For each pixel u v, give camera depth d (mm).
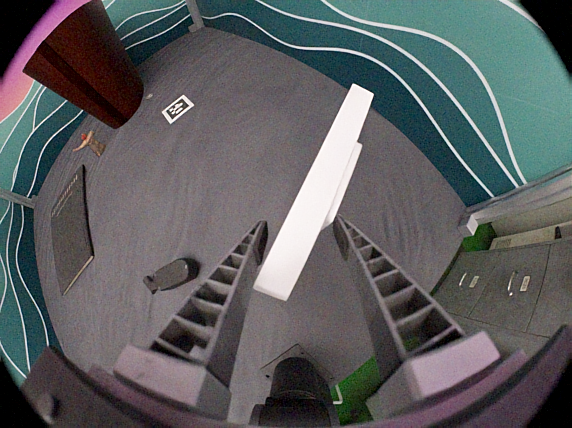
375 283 57
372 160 292
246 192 288
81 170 316
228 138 312
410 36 145
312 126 310
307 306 249
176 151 314
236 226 278
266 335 242
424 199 275
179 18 374
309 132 308
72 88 161
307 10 214
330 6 181
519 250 430
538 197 101
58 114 279
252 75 350
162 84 372
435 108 206
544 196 90
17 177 211
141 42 359
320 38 261
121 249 277
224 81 351
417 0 89
